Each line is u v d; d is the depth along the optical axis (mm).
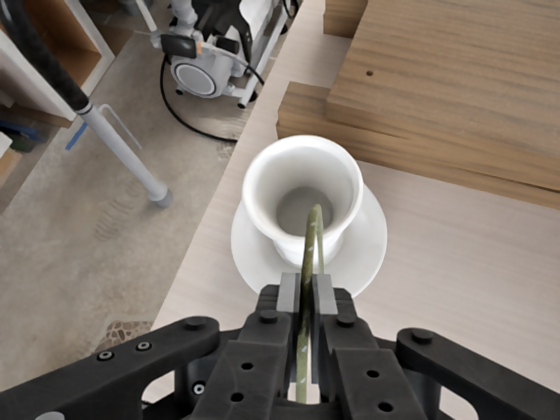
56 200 1549
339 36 523
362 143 408
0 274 1438
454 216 402
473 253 384
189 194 1496
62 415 67
